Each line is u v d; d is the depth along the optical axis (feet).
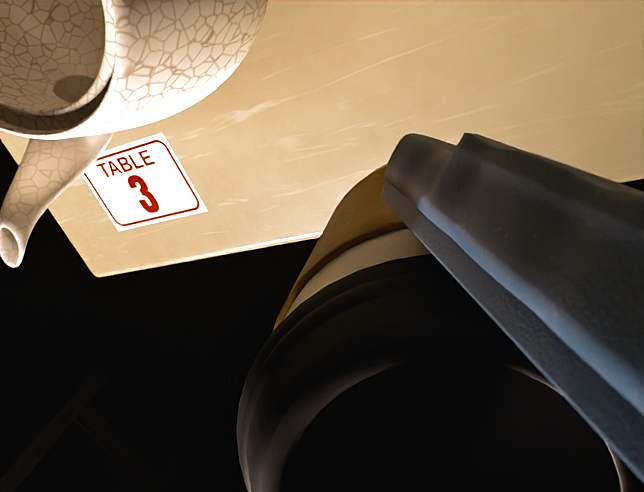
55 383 6.748
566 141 0.850
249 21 0.786
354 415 0.365
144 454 6.832
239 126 1.026
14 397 7.223
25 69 0.943
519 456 0.363
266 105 0.988
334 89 0.933
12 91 0.893
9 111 0.802
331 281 0.401
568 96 0.819
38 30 0.974
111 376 6.298
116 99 0.727
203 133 1.059
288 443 0.366
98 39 0.981
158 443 6.618
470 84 0.857
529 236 0.205
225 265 4.944
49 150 0.939
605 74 0.790
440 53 0.850
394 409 0.361
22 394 7.122
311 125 0.977
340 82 0.924
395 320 0.346
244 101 0.999
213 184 1.108
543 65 0.811
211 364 5.633
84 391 6.022
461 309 0.345
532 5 0.780
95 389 6.083
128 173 1.165
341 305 0.367
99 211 1.247
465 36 0.828
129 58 0.693
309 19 0.892
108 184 1.198
